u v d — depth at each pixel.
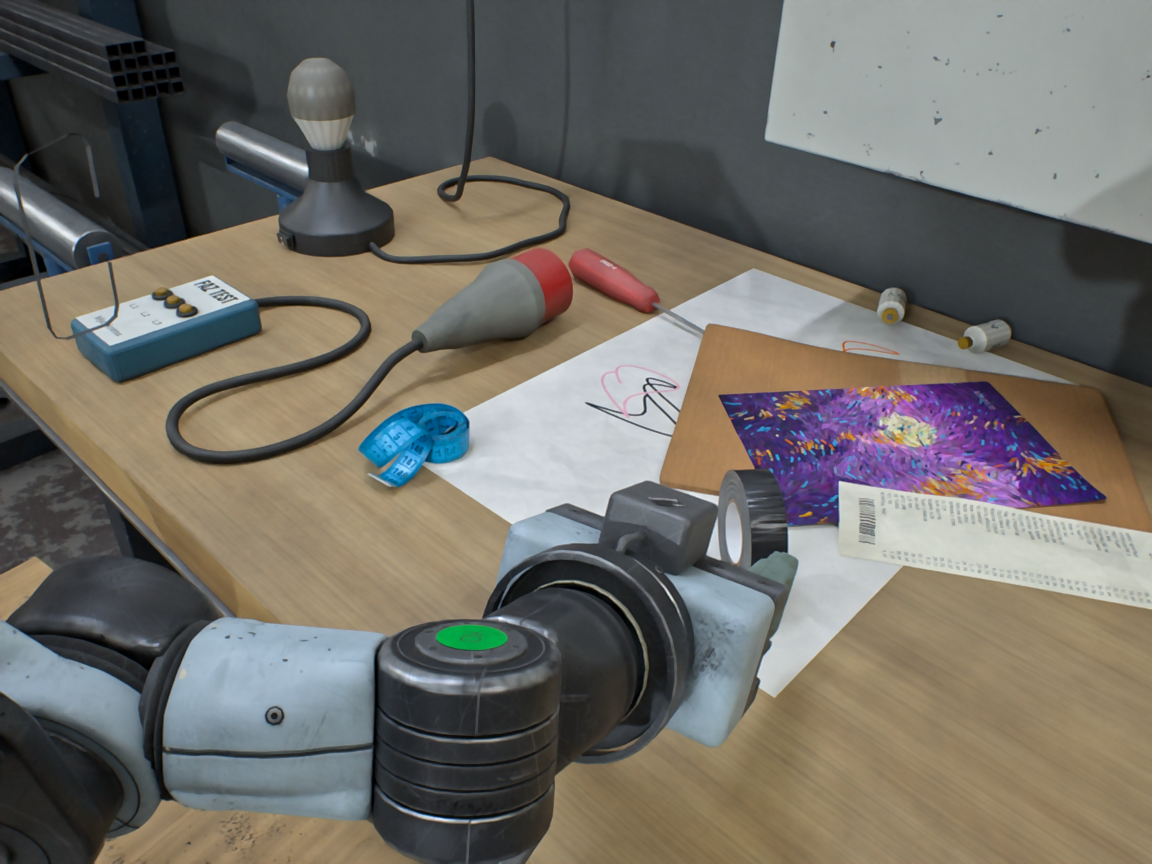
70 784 0.197
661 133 0.956
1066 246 0.722
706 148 0.924
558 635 0.251
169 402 0.648
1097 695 0.449
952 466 0.598
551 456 0.604
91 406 0.641
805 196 0.867
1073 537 0.542
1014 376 0.699
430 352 0.716
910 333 0.762
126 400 0.648
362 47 1.255
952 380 0.691
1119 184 0.510
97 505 1.743
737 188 0.917
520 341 0.735
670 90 0.927
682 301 0.803
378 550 0.524
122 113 1.717
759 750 0.418
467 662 0.218
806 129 0.630
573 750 0.255
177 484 0.570
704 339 0.721
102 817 0.214
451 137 1.197
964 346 0.724
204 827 0.511
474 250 0.884
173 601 0.243
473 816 0.216
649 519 0.316
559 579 0.297
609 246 0.901
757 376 0.687
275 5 1.362
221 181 1.716
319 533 0.535
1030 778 0.409
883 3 0.561
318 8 1.290
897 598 0.502
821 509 0.558
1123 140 0.501
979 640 0.478
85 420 0.626
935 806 0.396
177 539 0.556
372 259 0.861
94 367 0.685
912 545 0.537
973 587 0.511
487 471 0.589
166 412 0.637
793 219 0.885
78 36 1.316
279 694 0.219
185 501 0.556
